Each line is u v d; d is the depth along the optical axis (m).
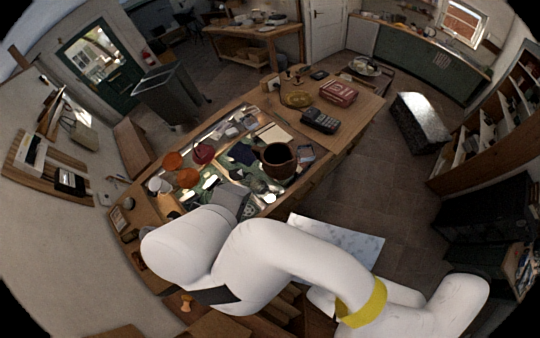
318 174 0.864
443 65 1.431
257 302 0.113
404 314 0.072
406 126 1.585
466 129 1.124
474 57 0.996
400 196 1.395
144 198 0.753
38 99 0.494
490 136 0.699
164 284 0.536
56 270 0.182
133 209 0.732
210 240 0.161
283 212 1.038
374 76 1.247
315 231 0.656
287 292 1.057
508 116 0.409
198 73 2.803
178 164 0.805
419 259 1.057
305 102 0.875
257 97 0.946
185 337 0.277
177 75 1.541
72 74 1.265
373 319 0.065
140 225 0.686
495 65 0.707
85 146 0.971
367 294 0.083
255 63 2.396
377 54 2.277
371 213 1.381
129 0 1.916
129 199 0.723
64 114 0.864
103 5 0.759
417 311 0.072
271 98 0.927
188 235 0.143
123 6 1.975
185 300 0.473
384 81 1.207
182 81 1.649
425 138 1.286
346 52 2.586
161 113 1.772
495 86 0.787
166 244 0.122
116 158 1.441
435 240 1.098
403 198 1.380
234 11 2.040
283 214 1.139
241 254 0.115
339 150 0.730
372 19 1.683
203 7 3.754
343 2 1.567
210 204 0.249
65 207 0.471
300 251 0.113
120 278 0.453
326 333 0.511
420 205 1.308
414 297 0.162
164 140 2.123
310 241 0.131
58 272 0.184
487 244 0.509
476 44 0.828
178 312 0.473
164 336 0.283
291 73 1.019
